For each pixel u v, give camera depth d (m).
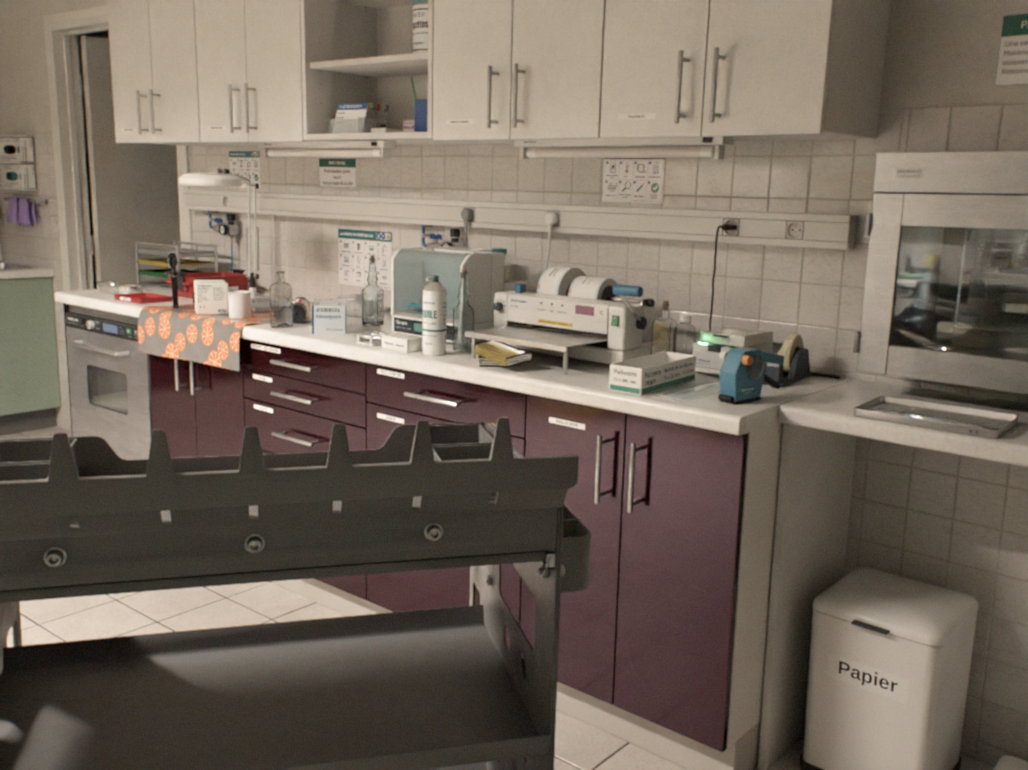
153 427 3.637
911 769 2.197
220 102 3.540
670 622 2.266
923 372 2.211
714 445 2.131
